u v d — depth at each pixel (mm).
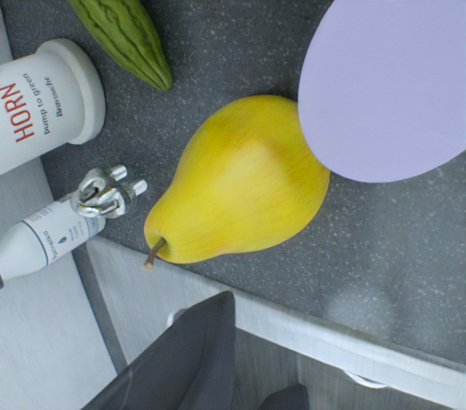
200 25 244
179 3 246
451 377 235
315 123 163
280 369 602
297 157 192
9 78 280
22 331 445
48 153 418
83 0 239
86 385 527
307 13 202
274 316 309
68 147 389
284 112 200
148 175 334
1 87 274
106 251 420
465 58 118
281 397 126
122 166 346
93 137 347
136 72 259
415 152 143
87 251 455
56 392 491
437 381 245
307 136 168
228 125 195
